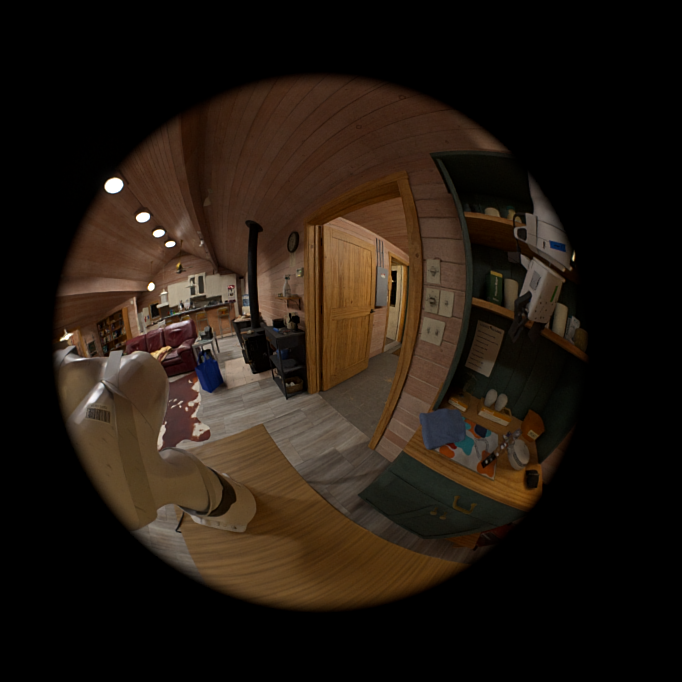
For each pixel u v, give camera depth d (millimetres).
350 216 1394
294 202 999
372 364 2493
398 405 762
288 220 1356
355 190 564
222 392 1668
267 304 2705
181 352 1787
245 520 96
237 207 1121
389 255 2222
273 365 2409
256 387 1868
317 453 1005
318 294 1416
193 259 4171
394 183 364
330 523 128
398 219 1211
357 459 922
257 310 2096
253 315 2079
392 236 1842
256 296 2018
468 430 224
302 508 169
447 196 198
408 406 700
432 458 206
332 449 1043
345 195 643
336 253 1348
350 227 1579
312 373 1681
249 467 263
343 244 1362
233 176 529
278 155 359
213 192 708
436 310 494
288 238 1407
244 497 149
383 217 1264
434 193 240
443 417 306
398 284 3142
